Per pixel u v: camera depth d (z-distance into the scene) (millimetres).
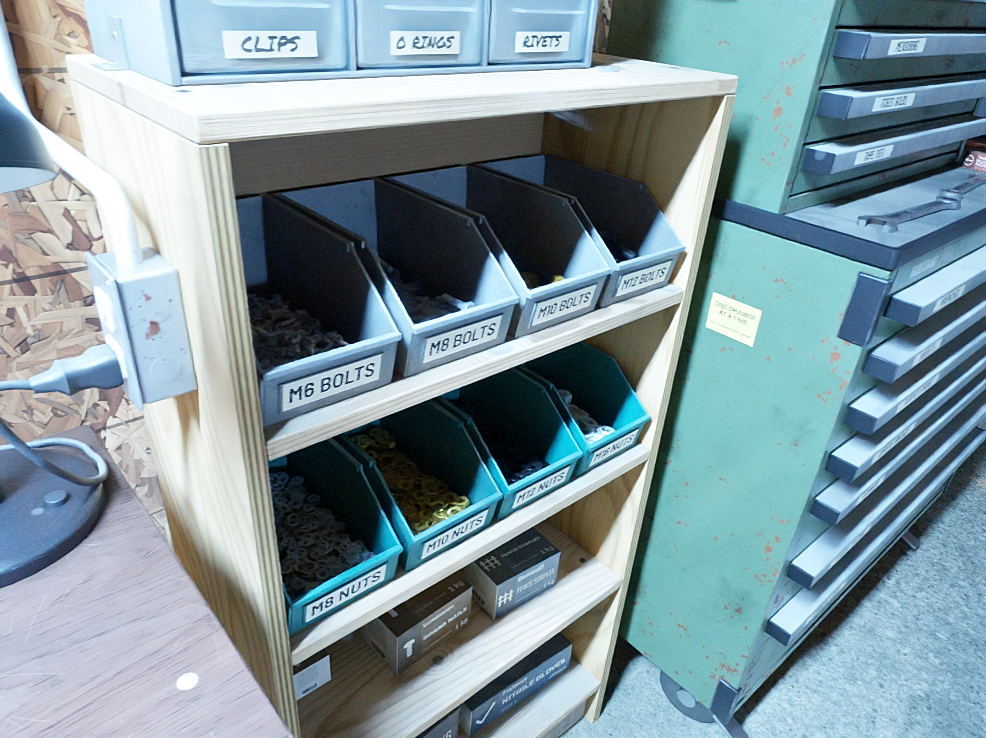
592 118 886
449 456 841
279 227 699
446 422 824
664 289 848
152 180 492
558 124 930
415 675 925
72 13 671
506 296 674
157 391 533
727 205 863
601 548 1117
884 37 769
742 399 932
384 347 585
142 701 451
